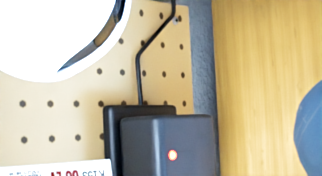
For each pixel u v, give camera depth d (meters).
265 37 0.591
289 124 0.572
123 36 0.542
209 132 0.526
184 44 0.600
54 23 0.238
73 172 0.394
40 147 0.469
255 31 0.598
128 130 0.501
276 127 0.581
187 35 0.605
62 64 0.252
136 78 0.545
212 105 0.661
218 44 0.626
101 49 0.284
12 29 0.238
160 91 0.571
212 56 0.667
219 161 0.662
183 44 0.599
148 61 0.562
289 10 0.574
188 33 0.606
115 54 0.534
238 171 0.607
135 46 0.552
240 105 0.608
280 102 0.579
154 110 0.546
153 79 0.565
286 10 0.576
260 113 0.593
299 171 0.564
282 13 0.579
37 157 0.466
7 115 0.450
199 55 0.652
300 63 0.566
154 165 0.483
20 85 0.460
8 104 0.451
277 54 0.582
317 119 0.087
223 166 0.619
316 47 0.556
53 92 0.482
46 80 0.264
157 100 0.567
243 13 0.607
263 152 0.590
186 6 0.607
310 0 0.560
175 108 0.566
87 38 0.247
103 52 0.284
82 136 0.500
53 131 0.479
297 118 0.091
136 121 0.496
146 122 0.489
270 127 0.585
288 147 0.572
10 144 0.449
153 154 0.484
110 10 0.248
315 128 0.086
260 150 0.592
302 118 0.090
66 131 0.489
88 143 0.504
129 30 0.548
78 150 0.496
